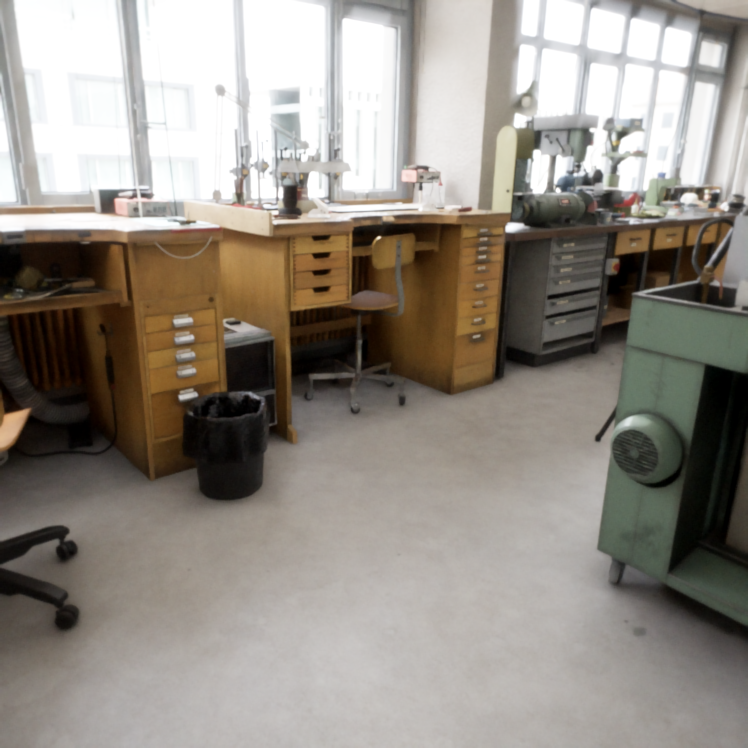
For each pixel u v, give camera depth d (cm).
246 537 223.5
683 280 551.0
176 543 219.3
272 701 156.6
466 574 206.0
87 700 156.2
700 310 165.9
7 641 174.5
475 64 367.2
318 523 233.0
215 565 207.9
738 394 186.4
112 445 292.4
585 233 400.6
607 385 386.2
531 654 173.2
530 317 411.1
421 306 369.7
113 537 222.2
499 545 222.0
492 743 146.7
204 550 215.7
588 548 221.5
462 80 376.3
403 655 171.8
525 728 150.8
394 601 192.6
